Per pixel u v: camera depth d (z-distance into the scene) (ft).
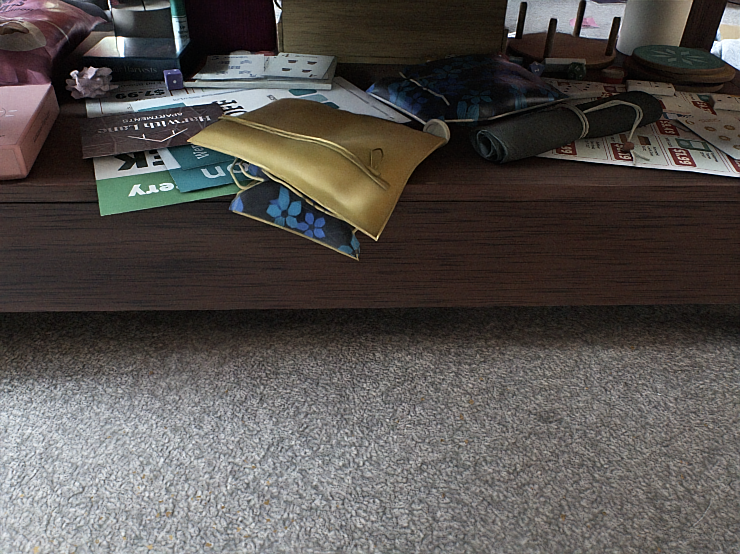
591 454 1.691
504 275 1.790
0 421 1.723
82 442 1.675
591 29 5.300
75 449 1.656
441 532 1.493
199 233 1.652
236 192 1.523
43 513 1.501
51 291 1.738
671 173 1.695
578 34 2.653
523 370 1.946
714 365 1.987
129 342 1.998
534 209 1.663
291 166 1.427
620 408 1.829
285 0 2.246
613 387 1.897
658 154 1.769
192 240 1.664
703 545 1.481
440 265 1.757
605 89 2.208
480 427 1.757
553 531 1.502
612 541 1.485
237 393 1.835
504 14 2.275
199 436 1.704
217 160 1.640
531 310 2.189
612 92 2.184
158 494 1.554
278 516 1.515
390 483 1.600
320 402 1.816
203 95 2.031
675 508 1.561
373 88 2.043
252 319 2.107
